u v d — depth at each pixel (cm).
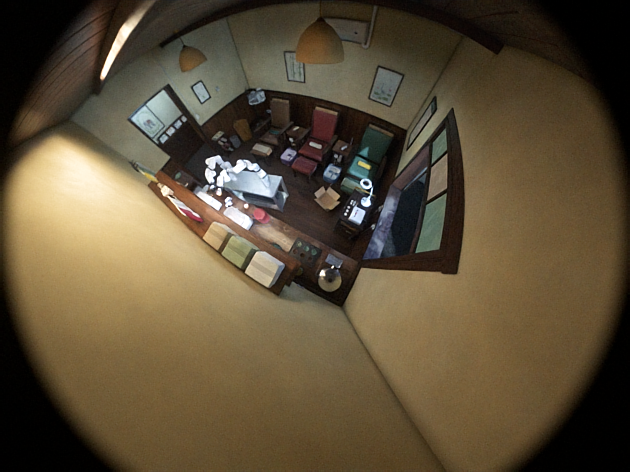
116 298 13.4
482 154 37.7
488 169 33.7
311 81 210.6
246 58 192.1
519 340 10.1
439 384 19.4
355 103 219.2
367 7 73.9
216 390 13.5
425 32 73.8
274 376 23.1
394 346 43.4
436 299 38.6
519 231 18.9
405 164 152.2
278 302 69.1
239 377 18.6
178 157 291.2
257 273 68.6
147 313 17.1
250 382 18.7
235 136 306.9
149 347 12.2
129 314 13.6
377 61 136.0
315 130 258.9
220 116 253.5
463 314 26.1
